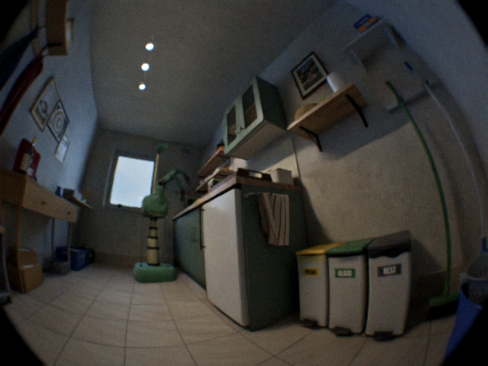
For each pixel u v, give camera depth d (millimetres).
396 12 305
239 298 718
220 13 1159
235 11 1151
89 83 1458
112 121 2419
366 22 616
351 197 879
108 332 372
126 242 2233
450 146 351
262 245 871
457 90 214
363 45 696
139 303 851
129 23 999
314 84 1209
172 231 2775
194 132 3151
